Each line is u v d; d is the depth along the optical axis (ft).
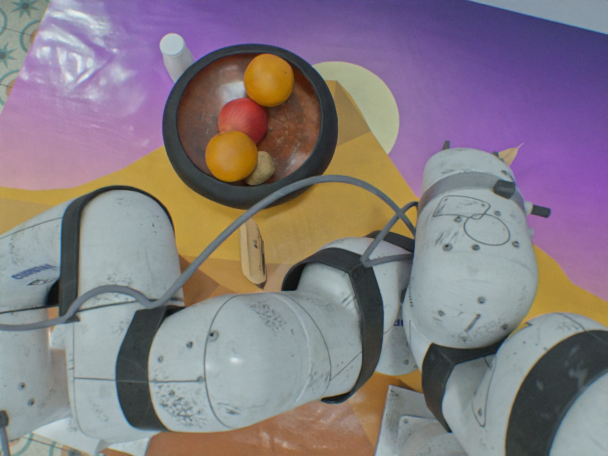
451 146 2.577
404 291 1.226
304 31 2.715
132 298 1.032
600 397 0.732
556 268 2.442
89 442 1.968
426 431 2.112
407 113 2.615
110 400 0.952
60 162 2.525
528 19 2.753
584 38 2.732
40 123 2.571
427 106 2.626
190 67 2.281
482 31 2.732
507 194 1.079
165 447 2.231
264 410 0.900
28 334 1.460
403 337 1.430
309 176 2.174
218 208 2.484
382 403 2.288
